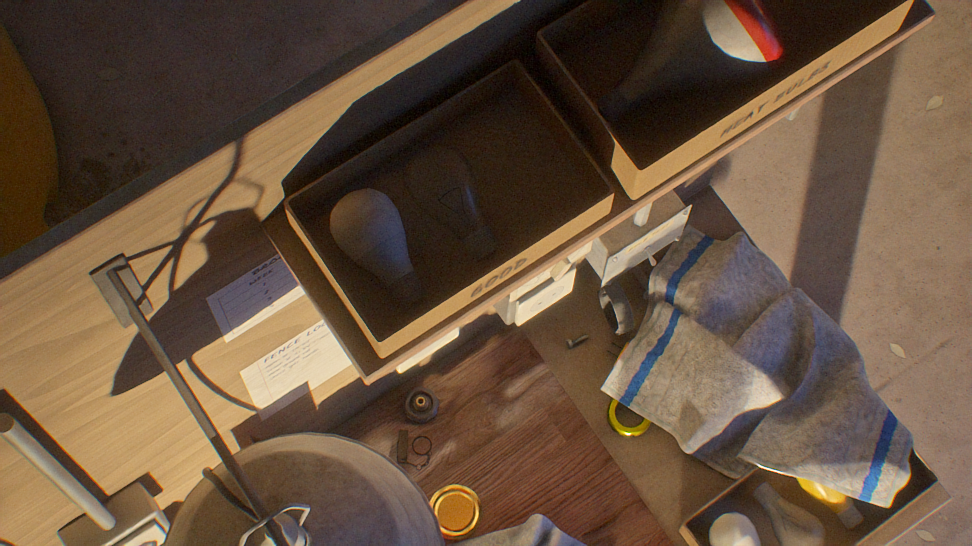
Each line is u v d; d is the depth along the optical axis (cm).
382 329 142.4
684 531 210.7
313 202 144.8
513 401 219.0
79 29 335.9
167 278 143.8
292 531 141.2
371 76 134.6
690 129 149.2
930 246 323.7
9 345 135.8
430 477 215.4
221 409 182.8
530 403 218.9
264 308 164.3
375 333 137.4
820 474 209.9
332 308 143.3
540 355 221.2
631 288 224.6
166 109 330.4
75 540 183.0
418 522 155.3
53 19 336.5
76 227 127.2
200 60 334.1
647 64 145.6
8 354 137.2
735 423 214.7
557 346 221.7
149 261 138.6
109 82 332.1
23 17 336.5
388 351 140.7
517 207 146.4
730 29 141.1
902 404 313.0
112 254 133.1
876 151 330.2
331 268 139.2
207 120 329.8
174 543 154.1
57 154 325.7
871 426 213.5
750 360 211.7
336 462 153.4
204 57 334.3
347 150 144.1
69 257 129.0
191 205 134.4
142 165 326.3
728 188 327.0
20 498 167.7
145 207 129.6
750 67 143.5
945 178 328.5
